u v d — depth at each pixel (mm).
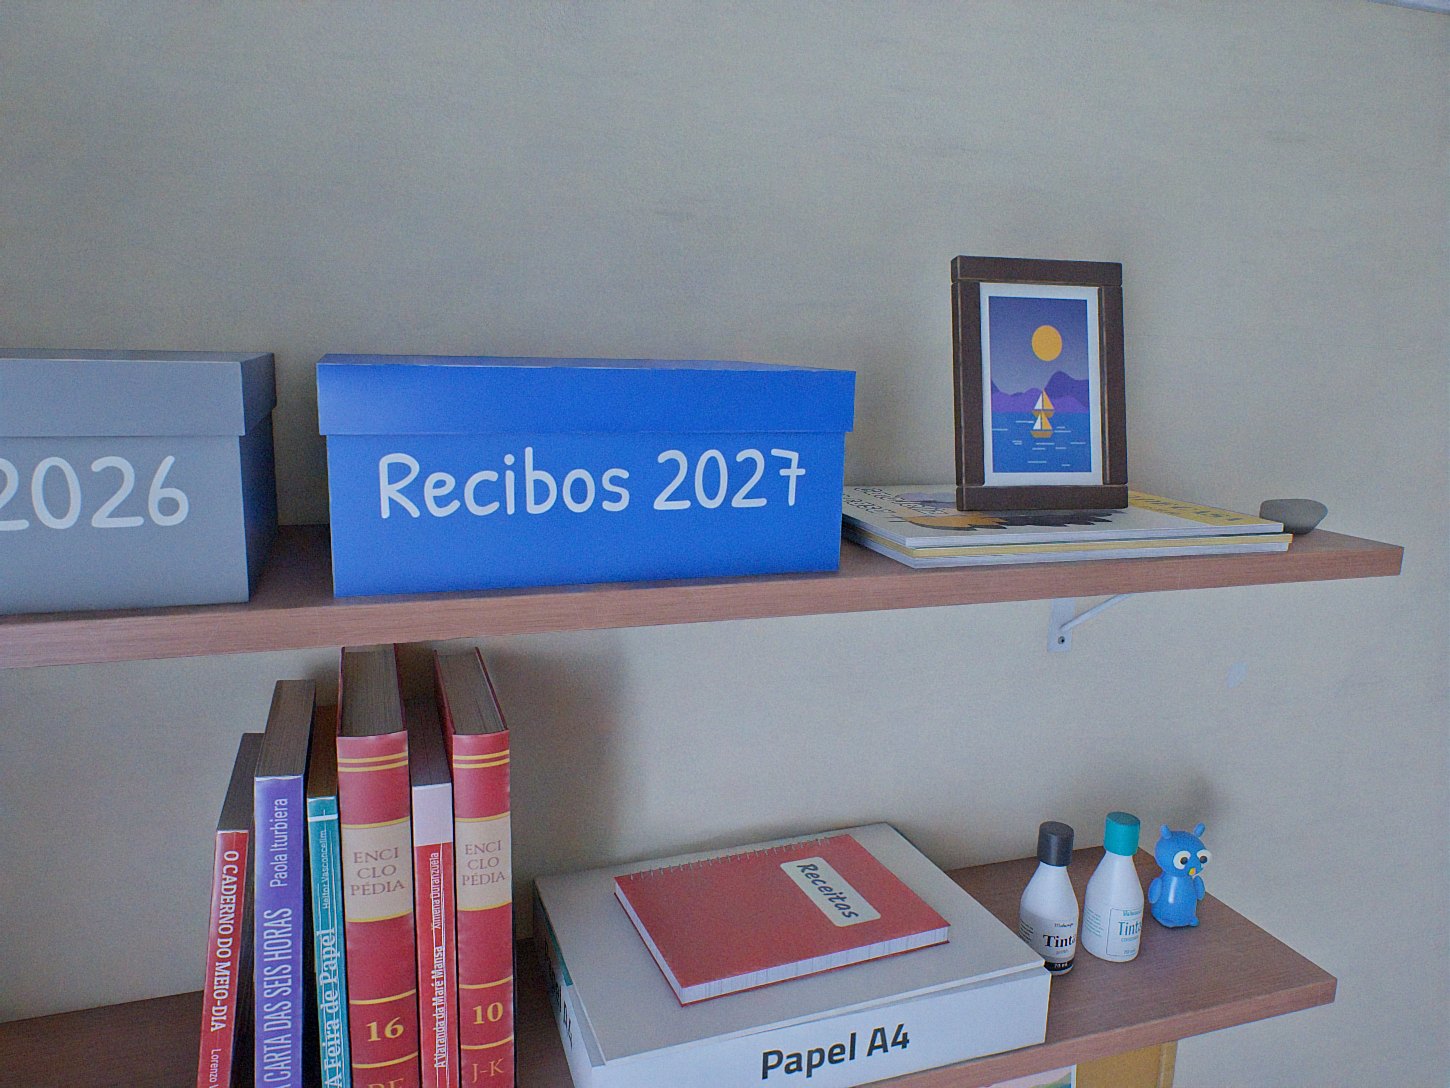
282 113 624
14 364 429
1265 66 844
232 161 620
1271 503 733
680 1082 590
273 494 623
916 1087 643
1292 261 890
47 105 586
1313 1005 749
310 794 530
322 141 634
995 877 883
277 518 644
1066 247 816
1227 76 834
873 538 630
